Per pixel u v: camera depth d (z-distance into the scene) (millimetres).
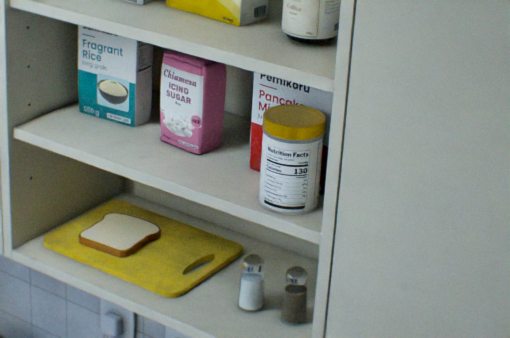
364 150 1382
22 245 1838
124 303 1706
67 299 2264
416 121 1329
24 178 1805
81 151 1679
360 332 1468
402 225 1383
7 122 1737
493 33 1240
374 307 1443
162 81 1686
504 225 1302
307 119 1497
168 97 1683
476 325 1364
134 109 1758
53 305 2295
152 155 1676
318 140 1493
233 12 1573
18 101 1747
